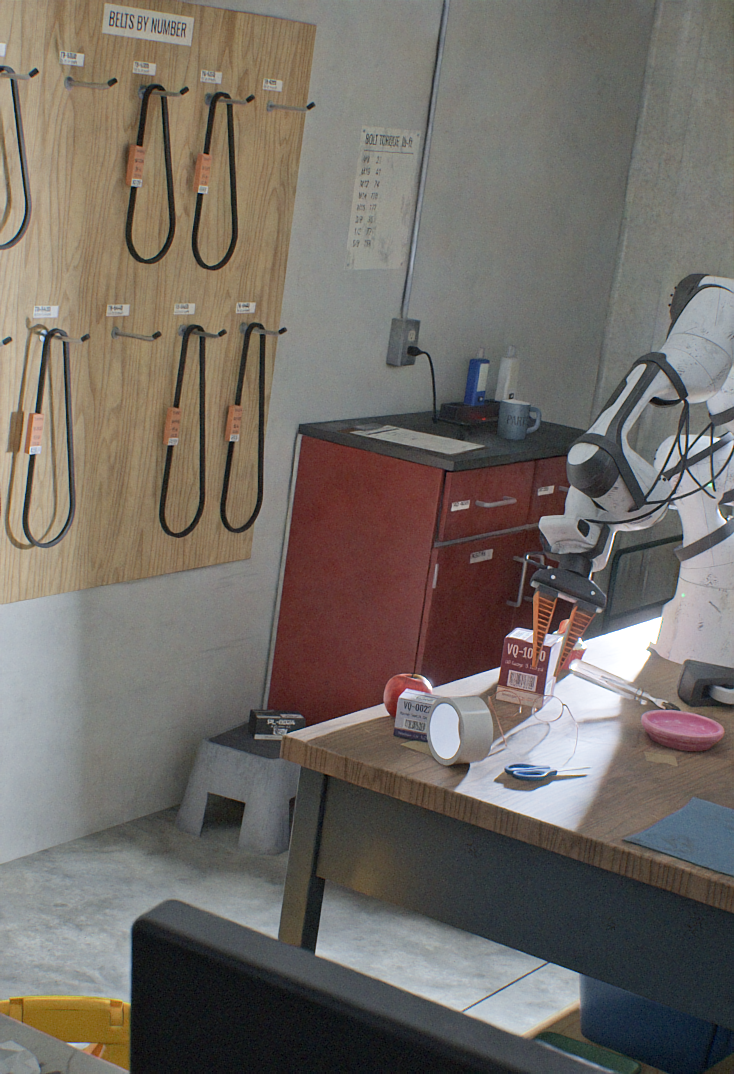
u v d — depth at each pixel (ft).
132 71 14.769
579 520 10.584
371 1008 3.046
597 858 8.928
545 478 18.235
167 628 16.698
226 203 16.001
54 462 14.997
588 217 21.115
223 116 15.736
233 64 15.698
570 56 20.083
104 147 14.700
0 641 15.049
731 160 21.066
